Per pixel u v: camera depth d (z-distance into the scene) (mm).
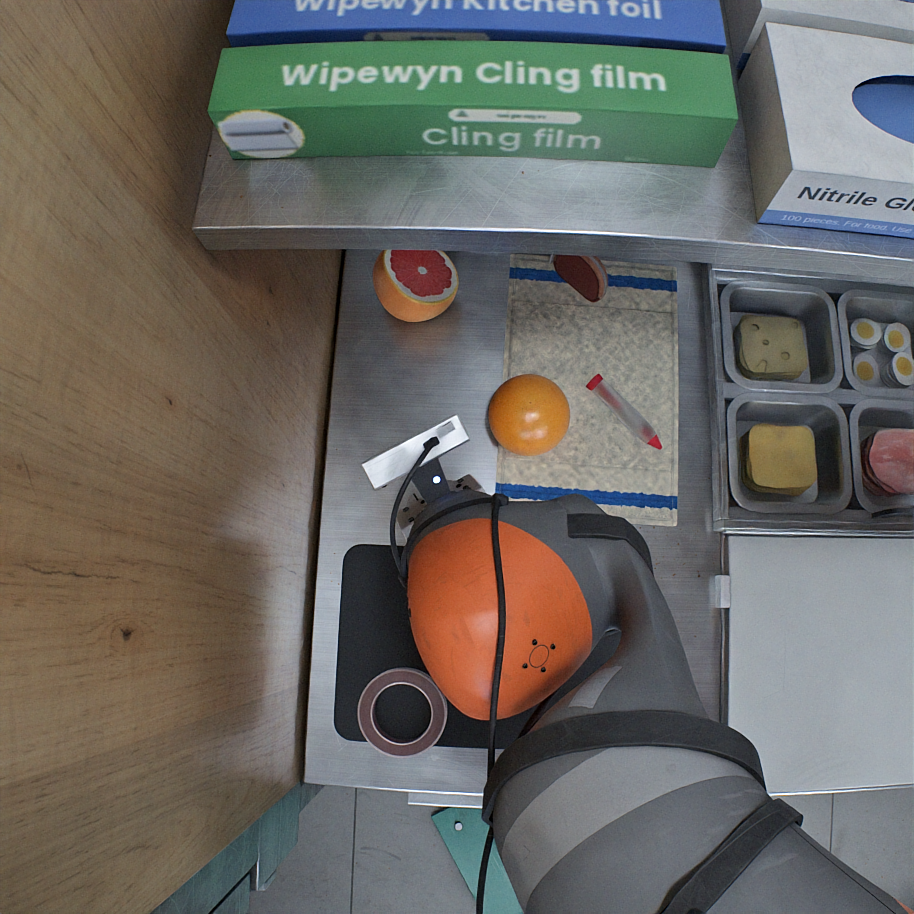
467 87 400
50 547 329
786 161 381
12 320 291
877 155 375
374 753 832
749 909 253
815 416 949
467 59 405
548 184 441
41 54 287
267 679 705
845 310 949
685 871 268
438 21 413
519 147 435
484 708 433
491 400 863
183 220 467
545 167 444
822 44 395
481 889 382
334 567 886
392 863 1608
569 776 315
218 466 561
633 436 909
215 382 548
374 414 930
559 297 956
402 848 1616
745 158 443
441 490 600
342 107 401
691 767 305
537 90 398
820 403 919
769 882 258
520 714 835
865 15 401
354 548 887
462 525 484
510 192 440
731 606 841
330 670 857
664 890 266
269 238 453
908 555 846
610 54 404
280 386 728
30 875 294
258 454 664
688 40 406
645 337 940
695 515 888
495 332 951
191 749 505
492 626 418
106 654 384
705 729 324
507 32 413
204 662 536
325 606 875
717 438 881
